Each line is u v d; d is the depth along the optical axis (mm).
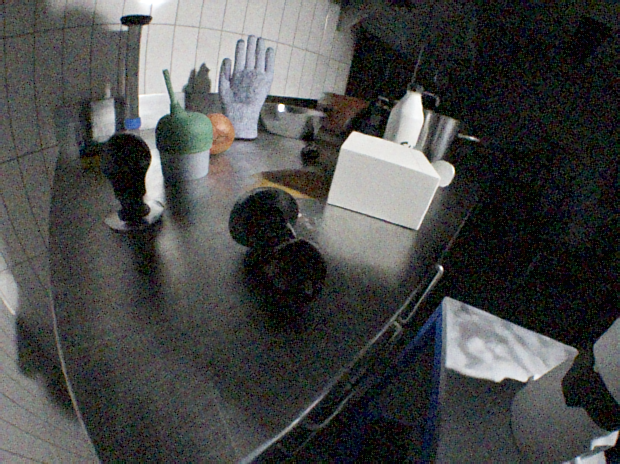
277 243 166
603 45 935
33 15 171
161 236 215
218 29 510
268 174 383
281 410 118
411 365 1091
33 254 417
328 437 769
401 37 1049
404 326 1296
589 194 2423
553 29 1326
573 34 1135
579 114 2162
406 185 295
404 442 530
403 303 207
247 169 388
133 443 81
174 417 100
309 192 355
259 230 189
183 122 271
